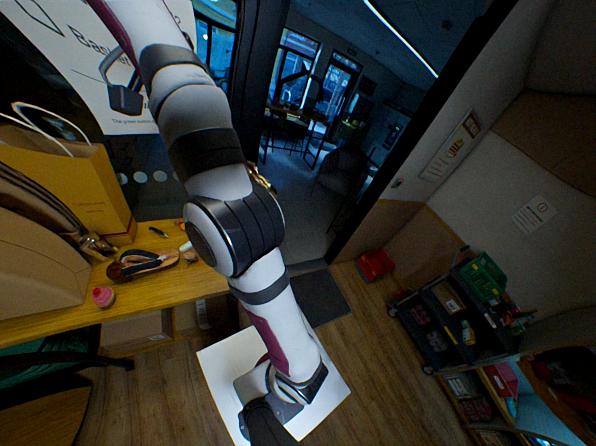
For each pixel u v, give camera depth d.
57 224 0.345
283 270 0.164
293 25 2.478
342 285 1.885
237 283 0.145
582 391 0.873
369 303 1.868
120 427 0.637
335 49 3.147
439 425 1.263
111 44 0.270
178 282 0.526
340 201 3.054
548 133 0.837
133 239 0.529
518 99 0.910
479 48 0.555
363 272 2.059
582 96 0.734
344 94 4.303
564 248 0.889
